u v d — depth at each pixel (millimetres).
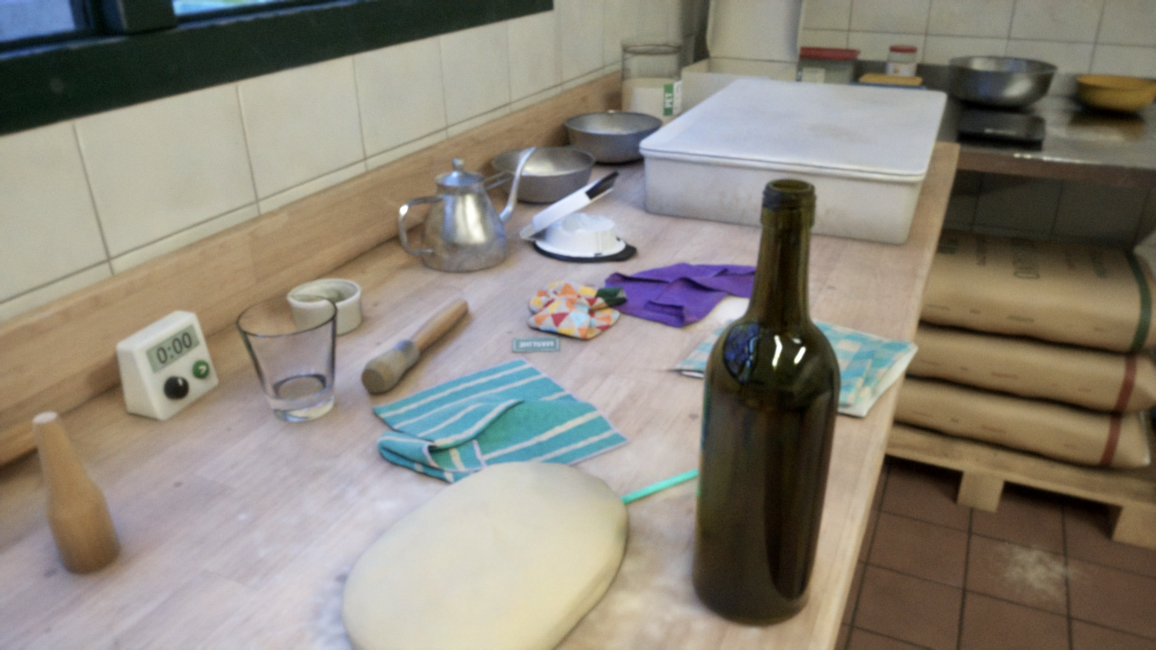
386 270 1097
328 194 1065
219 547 618
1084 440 1937
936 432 2144
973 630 1707
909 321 941
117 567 599
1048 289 1863
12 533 633
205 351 821
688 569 591
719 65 2137
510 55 1462
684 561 599
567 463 704
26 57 724
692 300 989
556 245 1132
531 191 1298
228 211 962
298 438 747
